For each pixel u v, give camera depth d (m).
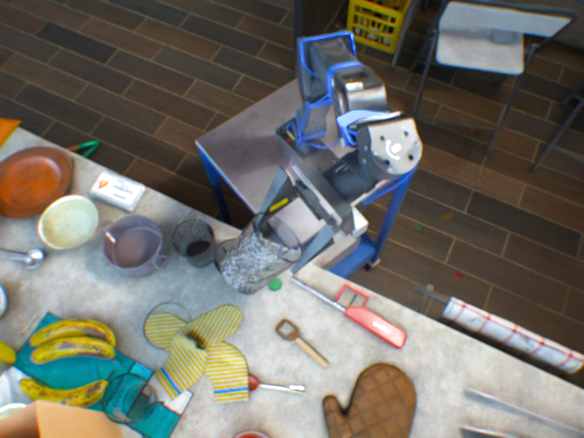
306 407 0.916
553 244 2.030
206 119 2.342
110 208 1.113
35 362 0.939
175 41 2.577
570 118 1.968
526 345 0.991
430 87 2.419
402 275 1.975
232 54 2.531
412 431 0.896
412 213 2.102
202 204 2.132
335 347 0.966
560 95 2.389
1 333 0.985
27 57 2.538
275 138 1.251
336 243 1.695
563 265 1.988
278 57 2.518
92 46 2.568
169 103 2.388
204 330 0.980
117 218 1.101
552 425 0.898
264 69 2.482
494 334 1.014
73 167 1.164
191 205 2.130
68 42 2.583
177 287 1.026
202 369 0.946
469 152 2.242
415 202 2.126
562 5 2.380
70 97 2.412
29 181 1.138
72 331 0.950
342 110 0.612
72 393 0.898
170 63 2.507
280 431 0.898
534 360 1.021
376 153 0.542
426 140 2.274
